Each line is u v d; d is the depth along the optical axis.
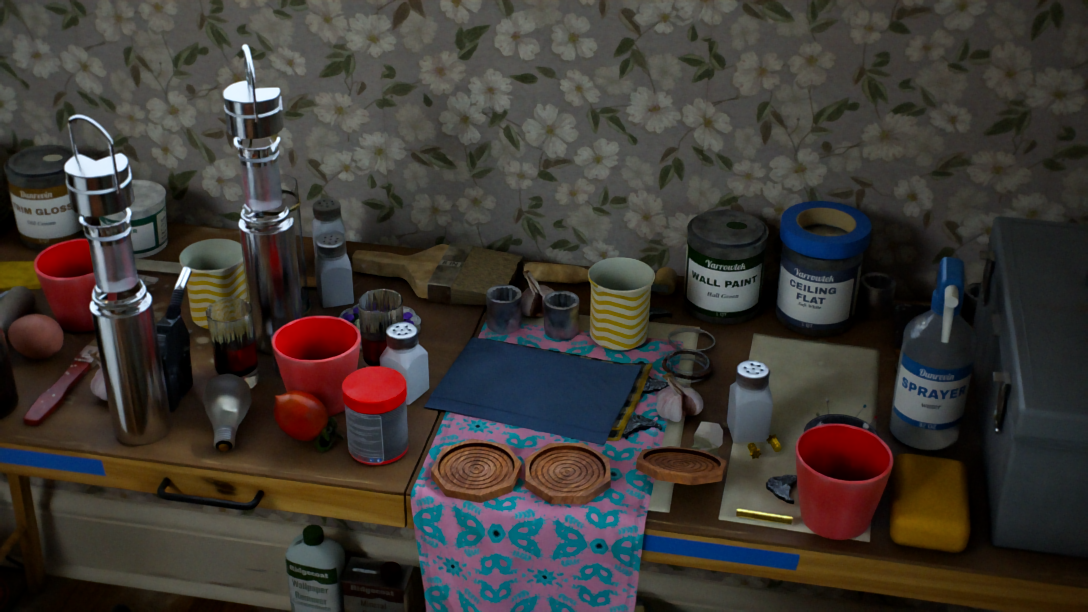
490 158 2.119
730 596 2.453
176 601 2.678
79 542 2.695
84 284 1.930
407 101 2.096
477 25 2.012
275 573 2.635
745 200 2.072
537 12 1.985
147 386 1.734
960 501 1.620
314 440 1.768
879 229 2.055
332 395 1.798
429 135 2.119
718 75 1.981
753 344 1.965
